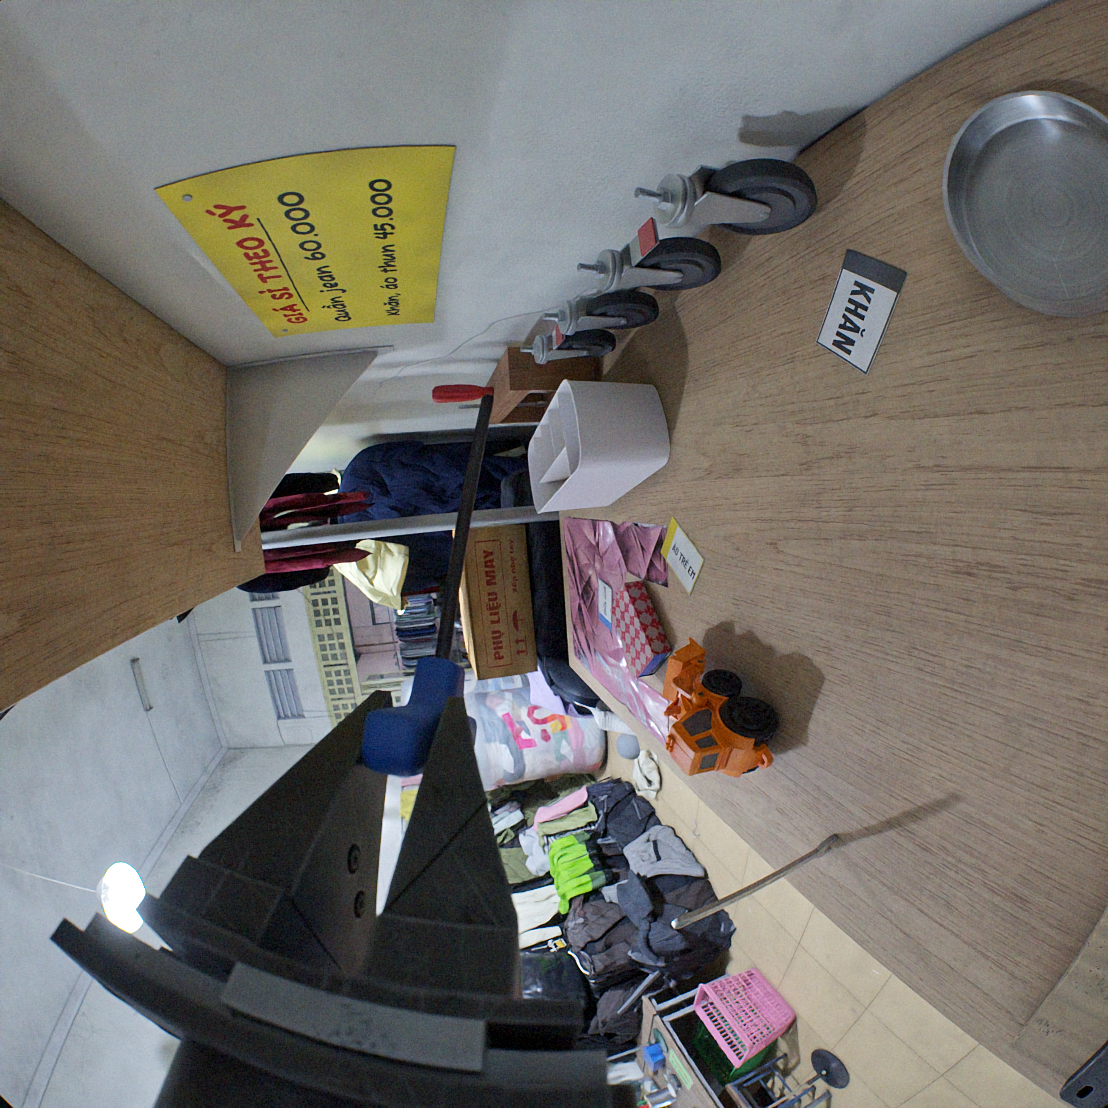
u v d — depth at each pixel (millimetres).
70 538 217
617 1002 1442
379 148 205
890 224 170
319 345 551
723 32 119
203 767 4563
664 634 510
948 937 139
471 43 131
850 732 254
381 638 10121
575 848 2151
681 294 393
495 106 185
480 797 92
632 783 2571
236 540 575
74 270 174
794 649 311
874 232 183
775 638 332
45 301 152
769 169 175
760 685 352
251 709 5466
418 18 108
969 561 171
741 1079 890
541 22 121
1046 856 99
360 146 200
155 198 167
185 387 413
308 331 490
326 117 164
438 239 340
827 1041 792
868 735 239
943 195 119
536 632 1149
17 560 154
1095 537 101
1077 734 102
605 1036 1489
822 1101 655
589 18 118
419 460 1451
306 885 64
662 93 175
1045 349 110
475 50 137
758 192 193
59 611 196
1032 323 112
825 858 262
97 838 2097
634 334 499
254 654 5442
